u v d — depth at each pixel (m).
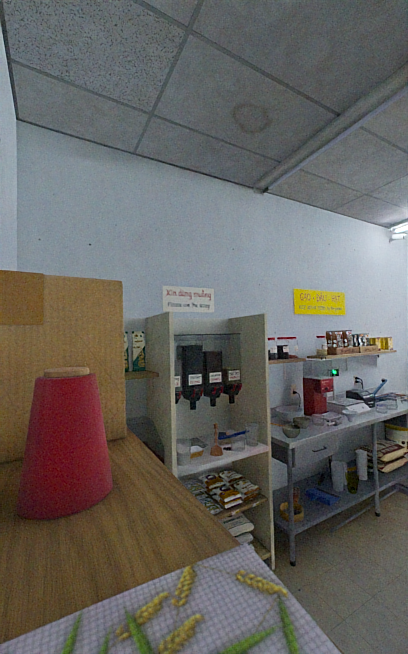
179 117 2.019
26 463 0.244
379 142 2.353
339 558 2.323
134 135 2.180
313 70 1.697
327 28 1.473
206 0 1.338
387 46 1.580
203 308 2.651
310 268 3.396
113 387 0.415
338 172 2.763
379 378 3.987
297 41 1.529
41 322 0.370
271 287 3.079
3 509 0.249
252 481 2.435
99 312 0.410
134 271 2.356
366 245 3.985
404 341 4.358
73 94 1.807
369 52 1.607
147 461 0.339
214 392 2.331
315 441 2.417
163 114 1.987
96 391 0.275
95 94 1.810
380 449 3.268
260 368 2.345
